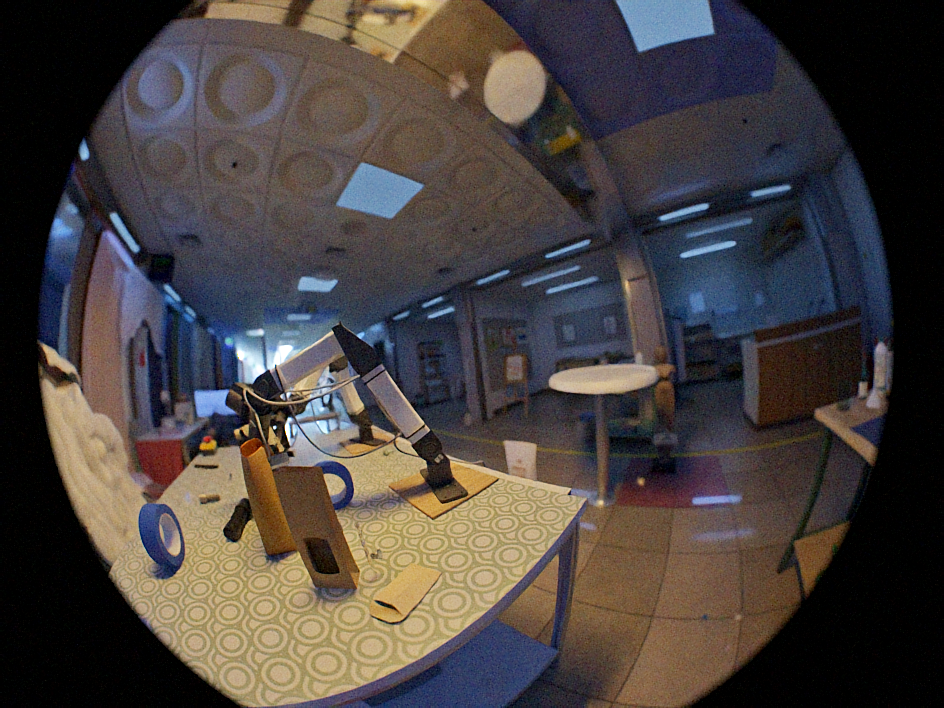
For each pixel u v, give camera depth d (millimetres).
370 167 1441
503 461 2509
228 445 2257
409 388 6960
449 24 447
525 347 6007
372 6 303
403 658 107
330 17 292
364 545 257
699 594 325
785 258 1562
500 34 501
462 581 242
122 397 621
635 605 471
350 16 319
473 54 605
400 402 537
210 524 242
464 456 2810
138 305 970
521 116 984
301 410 690
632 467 1699
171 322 1988
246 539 251
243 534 262
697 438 1678
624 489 1431
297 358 466
